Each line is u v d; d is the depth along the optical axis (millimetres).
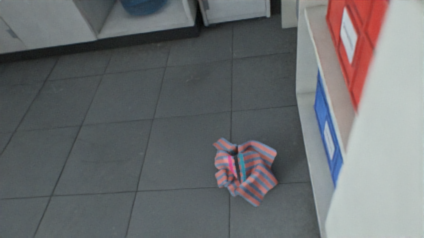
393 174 136
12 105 1283
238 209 812
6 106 1286
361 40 417
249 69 1170
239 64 1200
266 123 984
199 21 1400
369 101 160
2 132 1182
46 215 904
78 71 1361
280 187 832
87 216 878
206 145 969
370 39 393
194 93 1136
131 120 1102
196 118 1052
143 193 895
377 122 151
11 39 1332
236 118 1020
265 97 1060
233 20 1415
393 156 135
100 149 1036
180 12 1326
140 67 1300
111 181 942
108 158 1004
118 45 1416
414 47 108
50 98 1269
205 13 1334
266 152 839
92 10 1290
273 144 927
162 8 1377
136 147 1014
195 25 1319
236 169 805
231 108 1058
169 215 835
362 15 420
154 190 898
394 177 135
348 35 475
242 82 1130
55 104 1237
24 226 892
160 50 1356
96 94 1233
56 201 930
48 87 1322
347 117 477
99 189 931
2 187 1003
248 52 1238
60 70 1392
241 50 1255
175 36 1368
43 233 867
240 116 1023
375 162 158
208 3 1291
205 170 909
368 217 179
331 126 672
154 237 802
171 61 1290
